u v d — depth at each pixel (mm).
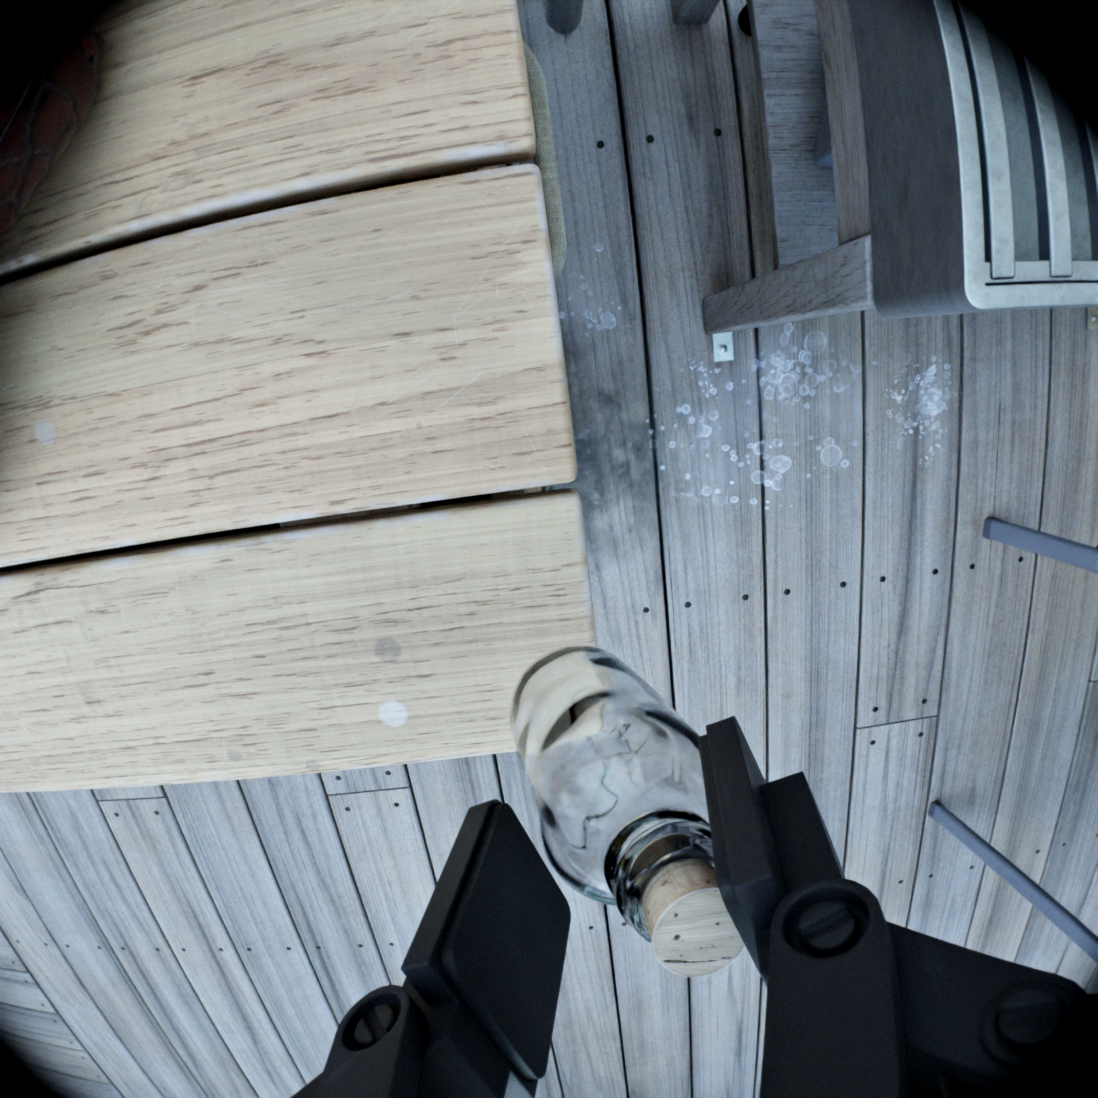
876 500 847
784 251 615
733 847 75
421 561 249
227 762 280
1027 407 803
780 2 537
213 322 221
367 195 208
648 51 677
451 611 256
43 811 1027
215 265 214
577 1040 1197
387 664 264
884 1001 50
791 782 93
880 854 1043
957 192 275
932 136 283
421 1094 75
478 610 256
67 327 220
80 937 1131
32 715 274
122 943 1130
